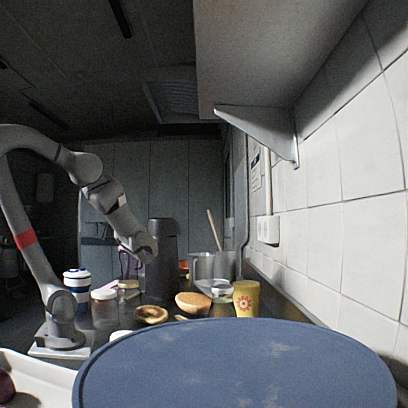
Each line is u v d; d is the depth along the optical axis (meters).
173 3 1.620
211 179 3.268
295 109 0.570
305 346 0.188
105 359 0.165
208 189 3.259
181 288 1.048
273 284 0.736
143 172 3.268
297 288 0.568
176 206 3.241
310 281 0.493
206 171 3.275
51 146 0.445
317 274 0.460
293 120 0.577
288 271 0.645
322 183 0.448
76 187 4.852
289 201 0.650
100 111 3.691
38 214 4.529
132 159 3.279
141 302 0.826
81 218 3.218
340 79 0.339
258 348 0.195
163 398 0.124
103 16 1.664
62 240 4.683
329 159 0.414
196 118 2.057
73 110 3.517
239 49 0.369
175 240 0.901
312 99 0.463
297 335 0.213
